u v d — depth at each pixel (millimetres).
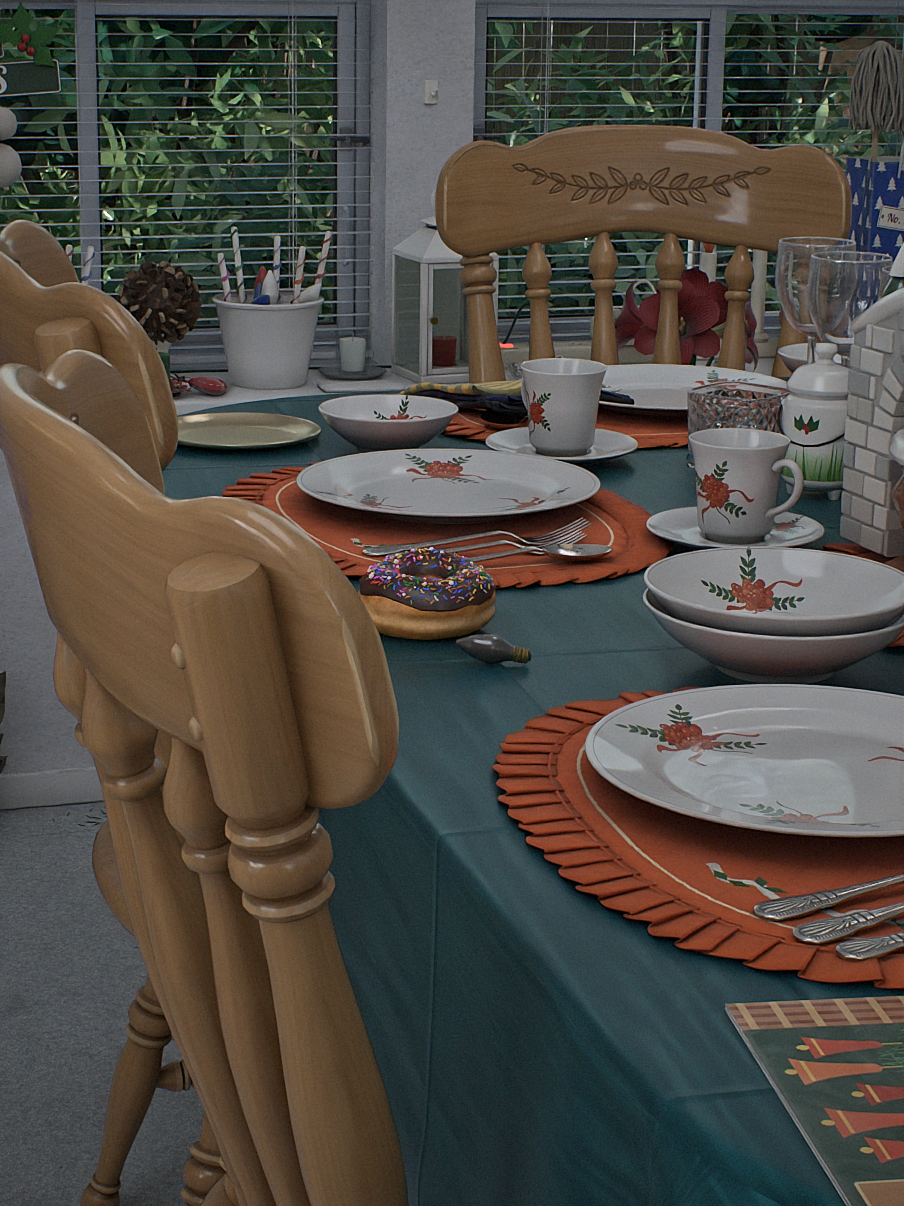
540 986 1190
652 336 3455
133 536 1131
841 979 1159
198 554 1097
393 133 3667
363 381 3593
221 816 1186
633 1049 1090
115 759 1259
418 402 2429
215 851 1197
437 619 1710
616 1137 1104
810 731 1498
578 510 2117
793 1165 988
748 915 1232
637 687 1627
